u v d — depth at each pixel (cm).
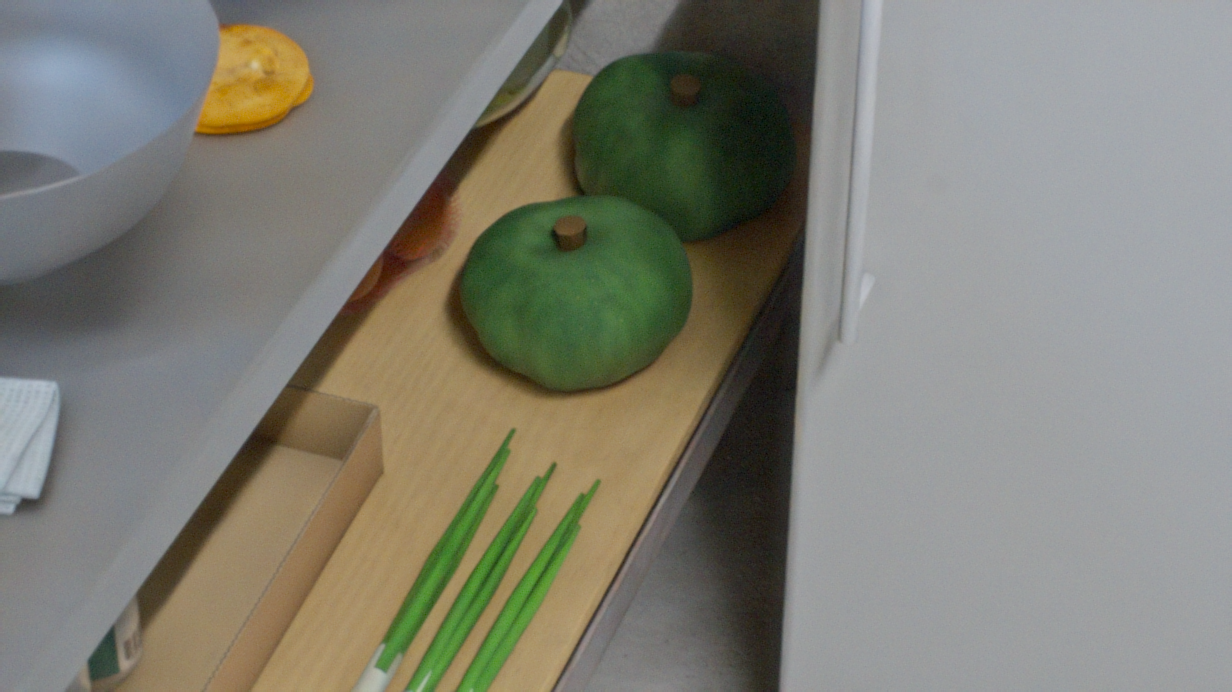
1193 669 198.6
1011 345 187.8
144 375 126.3
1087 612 199.0
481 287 214.5
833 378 194.7
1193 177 175.5
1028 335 186.9
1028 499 194.9
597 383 214.0
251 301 130.1
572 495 208.9
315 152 138.4
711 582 239.0
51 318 129.1
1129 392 186.7
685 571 240.0
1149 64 171.9
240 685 191.9
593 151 228.7
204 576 202.1
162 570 202.5
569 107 244.3
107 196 124.0
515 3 148.0
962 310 187.6
